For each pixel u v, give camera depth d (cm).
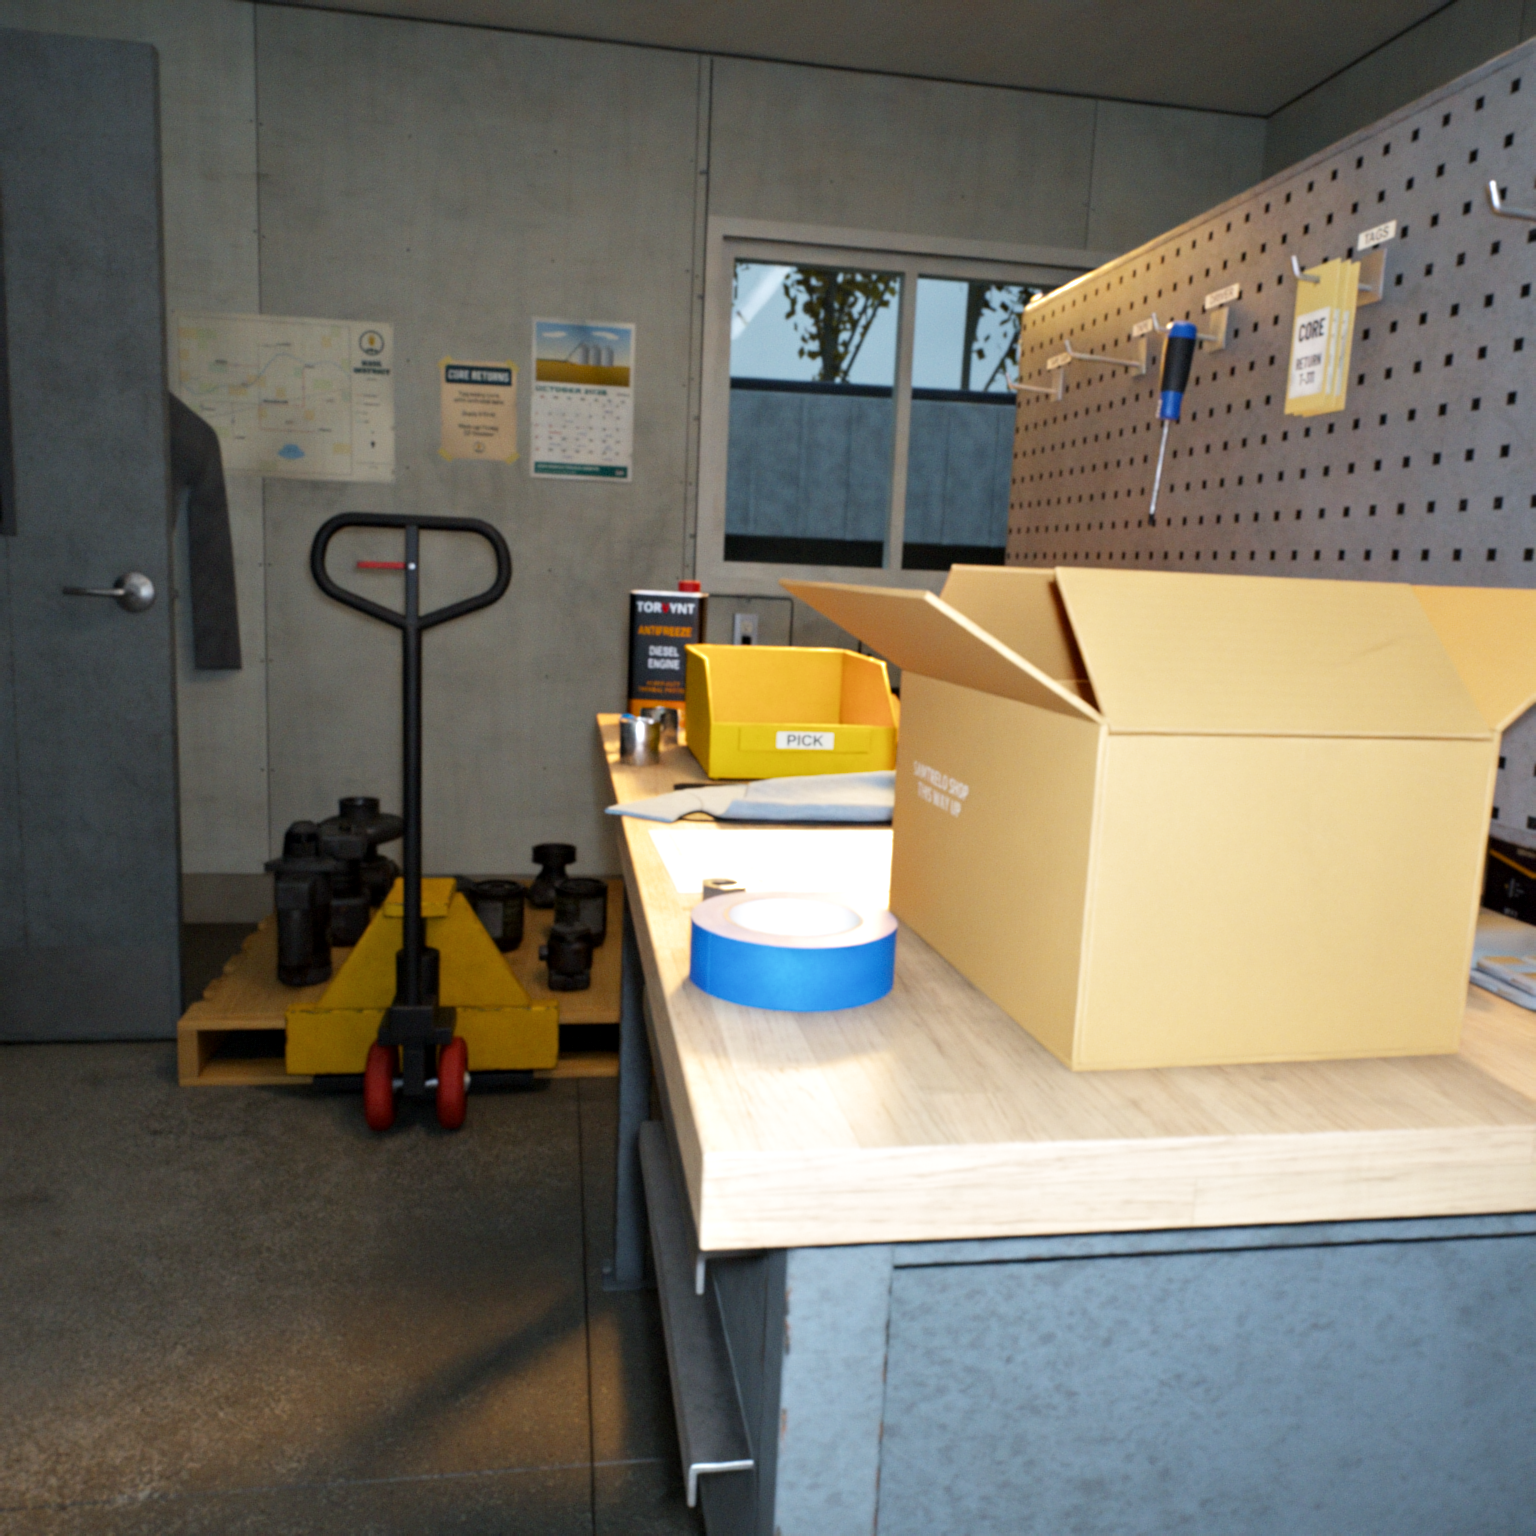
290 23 352.5
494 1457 163.6
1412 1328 70.6
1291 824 62.9
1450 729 64.3
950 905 78.9
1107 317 165.2
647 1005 103.8
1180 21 337.9
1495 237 96.6
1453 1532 73.4
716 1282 85.7
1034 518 189.4
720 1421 72.1
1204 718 61.5
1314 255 119.9
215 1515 151.8
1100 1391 67.9
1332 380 109.5
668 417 386.3
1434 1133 57.7
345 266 364.6
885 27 349.9
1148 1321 67.7
